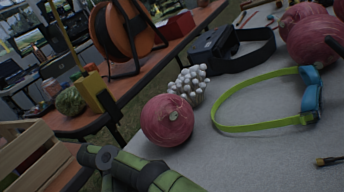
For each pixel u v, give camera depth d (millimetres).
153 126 404
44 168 527
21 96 3196
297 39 431
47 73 2389
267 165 327
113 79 1015
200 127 467
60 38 3144
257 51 556
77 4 3894
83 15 3374
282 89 455
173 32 1135
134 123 2290
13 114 3111
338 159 283
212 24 4075
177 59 1765
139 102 2661
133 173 145
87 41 3102
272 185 299
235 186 321
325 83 417
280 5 852
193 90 535
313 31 412
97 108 748
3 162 470
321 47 409
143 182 139
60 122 856
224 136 414
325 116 355
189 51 640
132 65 1089
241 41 728
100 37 928
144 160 150
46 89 964
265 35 667
